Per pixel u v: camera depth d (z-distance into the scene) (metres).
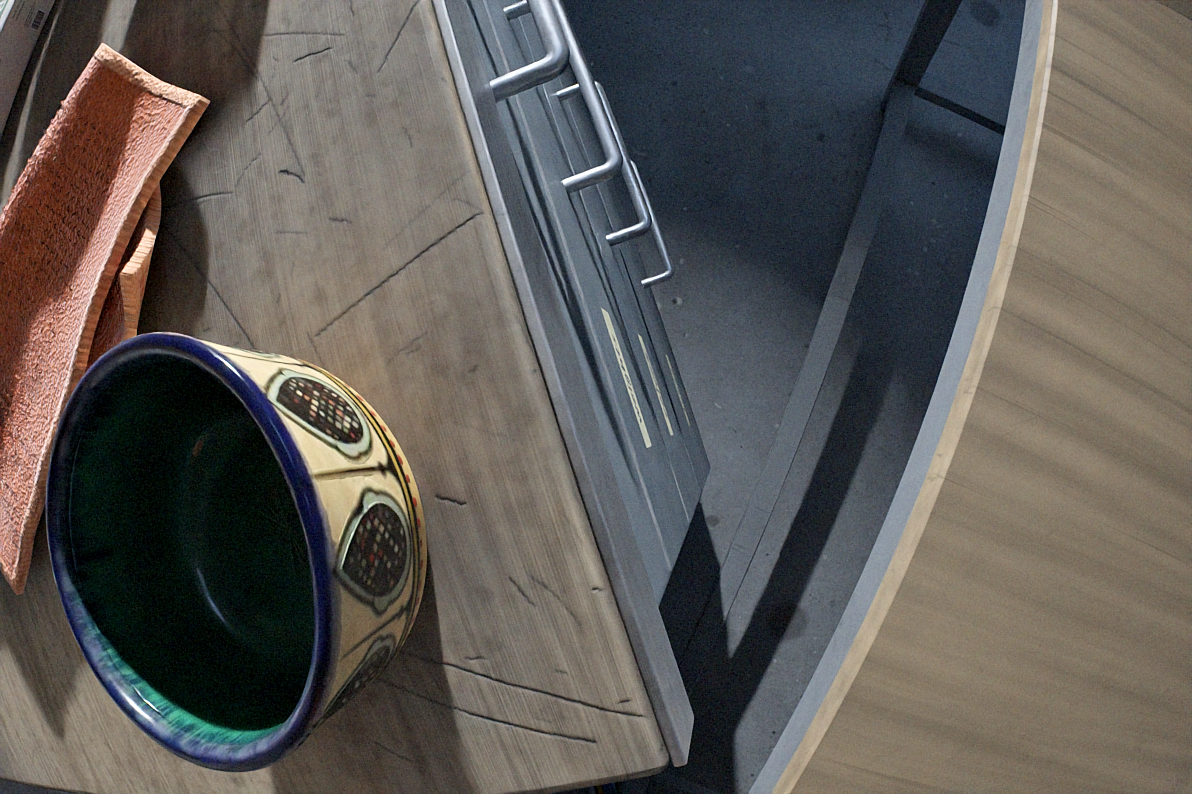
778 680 1.032
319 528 0.104
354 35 0.173
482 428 0.167
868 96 0.993
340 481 0.116
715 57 1.037
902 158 0.986
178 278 0.185
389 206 0.171
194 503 0.162
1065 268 0.181
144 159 0.176
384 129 0.171
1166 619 0.173
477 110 0.172
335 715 0.177
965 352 0.211
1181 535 0.173
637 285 0.725
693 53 1.043
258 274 0.179
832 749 0.196
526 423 0.165
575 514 0.164
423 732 0.172
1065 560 0.182
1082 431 0.181
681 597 1.059
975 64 0.954
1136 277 0.176
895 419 0.998
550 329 0.175
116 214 0.177
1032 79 0.200
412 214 0.170
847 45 0.996
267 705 0.135
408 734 0.172
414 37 0.170
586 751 0.163
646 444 0.404
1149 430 0.176
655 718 0.164
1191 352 0.172
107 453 0.132
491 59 0.321
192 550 0.161
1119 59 0.173
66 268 0.186
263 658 0.155
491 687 0.168
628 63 1.062
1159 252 0.173
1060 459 0.183
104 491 0.134
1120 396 0.178
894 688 0.193
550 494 0.164
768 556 1.035
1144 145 0.173
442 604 0.170
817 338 0.886
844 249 0.878
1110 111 0.175
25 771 0.220
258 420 0.105
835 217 1.009
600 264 0.474
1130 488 0.177
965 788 0.188
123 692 0.117
